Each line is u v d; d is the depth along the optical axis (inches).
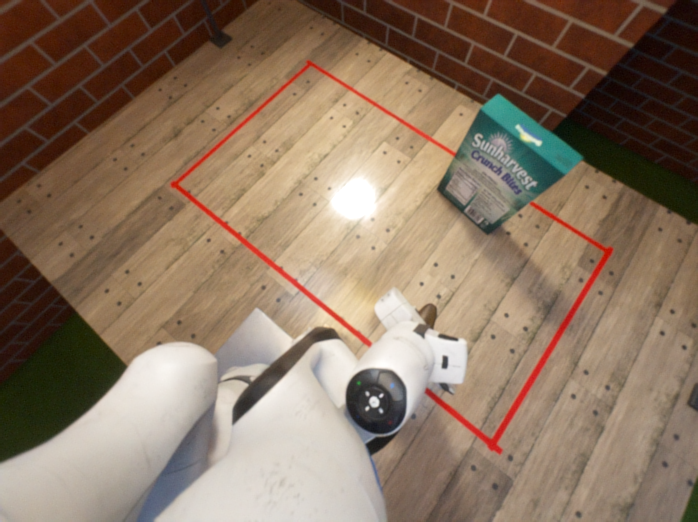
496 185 24.06
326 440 6.05
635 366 25.87
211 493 4.10
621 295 27.82
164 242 30.19
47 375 54.29
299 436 5.89
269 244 29.95
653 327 26.87
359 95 35.82
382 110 35.06
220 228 30.59
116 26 37.28
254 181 32.29
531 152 19.46
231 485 4.22
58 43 33.94
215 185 32.20
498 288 28.20
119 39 38.30
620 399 25.07
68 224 30.99
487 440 24.27
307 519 3.94
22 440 51.04
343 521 4.32
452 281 28.48
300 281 28.70
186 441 11.36
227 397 17.22
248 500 3.92
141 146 33.96
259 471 4.55
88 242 30.32
